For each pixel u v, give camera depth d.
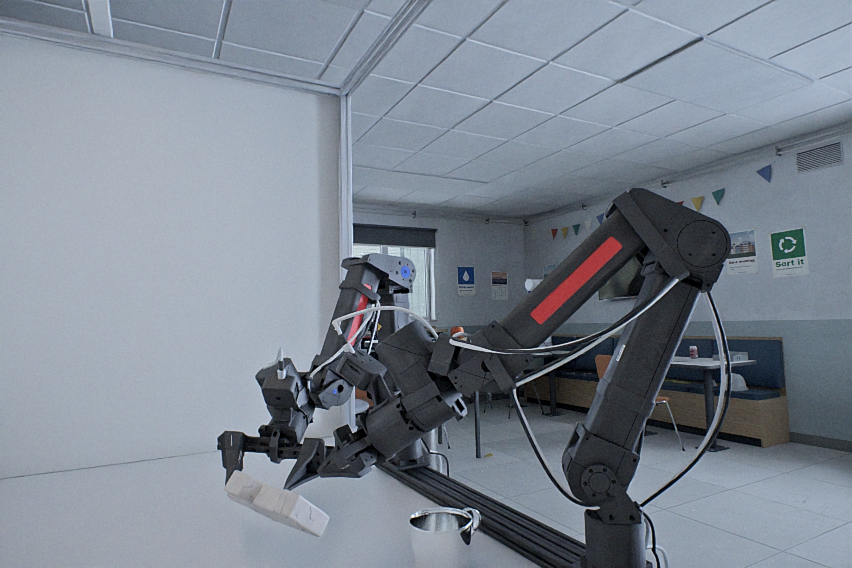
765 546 2.504
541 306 0.554
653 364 0.533
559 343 7.079
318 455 0.737
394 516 0.787
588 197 6.621
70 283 1.116
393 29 1.114
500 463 4.102
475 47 2.918
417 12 1.054
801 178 4.481
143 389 1.167
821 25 2.769
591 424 0.545
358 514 0.799
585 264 0.551
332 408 1.373
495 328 0.555
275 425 0.757
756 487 3.362
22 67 1.104
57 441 1.083
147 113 1.214
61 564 0.648
